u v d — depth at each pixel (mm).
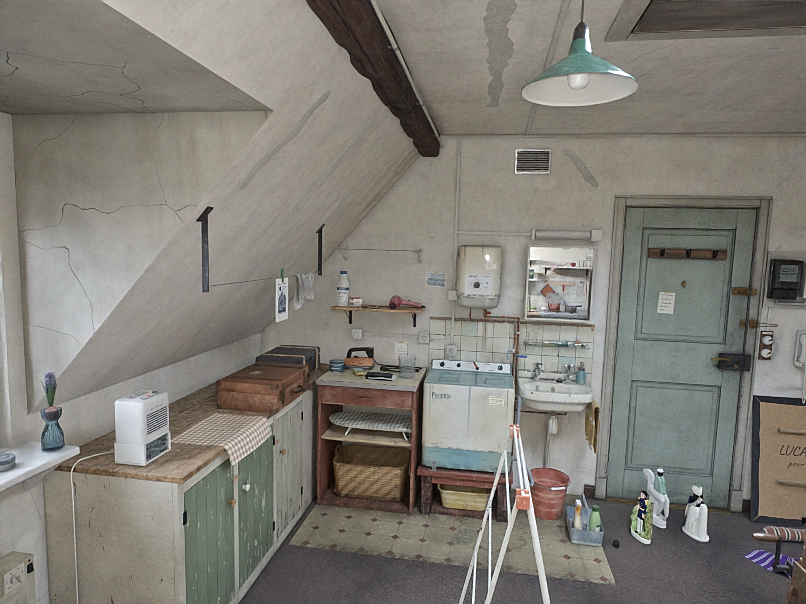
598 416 3288
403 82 2156
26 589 1838
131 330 2105
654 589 2675
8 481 1648
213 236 2038
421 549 2969
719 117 2931
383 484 3433
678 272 3435
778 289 3269
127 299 1879
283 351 3551
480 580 2710
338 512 3356
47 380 1861
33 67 1320
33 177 1851
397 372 3585
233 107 1656
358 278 3786
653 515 3342
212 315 2751
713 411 3496
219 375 3351
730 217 3347
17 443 1921
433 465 3345
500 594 2604
